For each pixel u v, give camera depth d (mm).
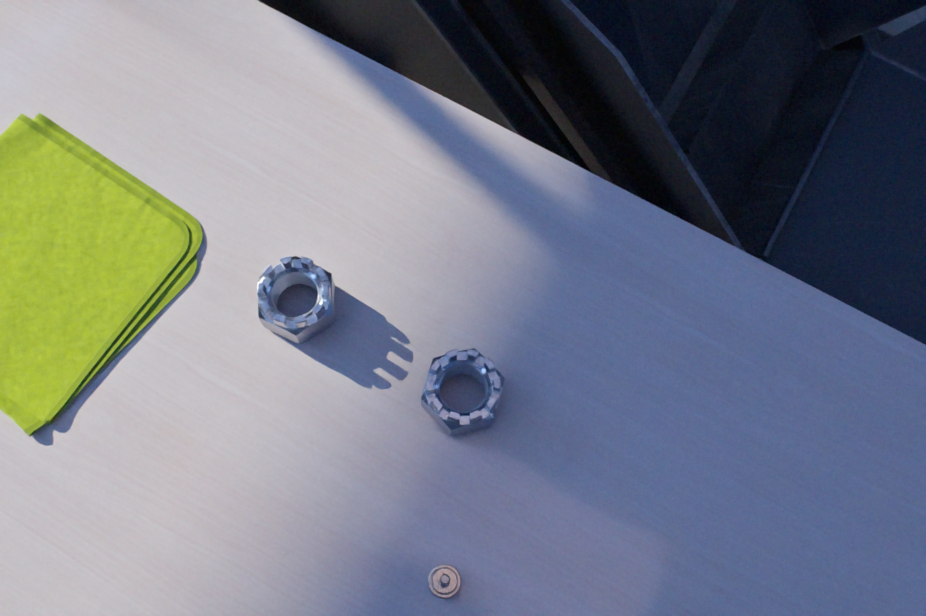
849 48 1630
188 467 621
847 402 647
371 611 597
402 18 1088
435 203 682
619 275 669
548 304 661
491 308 659
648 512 621
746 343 657
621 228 680
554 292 664
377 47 1173
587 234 678
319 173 686
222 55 712
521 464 628
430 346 650
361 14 1126
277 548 607
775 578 611
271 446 626
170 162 685
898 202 1410
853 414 644
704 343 656
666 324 660
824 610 606
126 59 709
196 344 645
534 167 692
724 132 1394
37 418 624
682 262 674
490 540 612
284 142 692
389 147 694
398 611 598
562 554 611
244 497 616
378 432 631
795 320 663
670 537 616
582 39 896
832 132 1439
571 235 677
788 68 1481
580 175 692
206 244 667
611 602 603
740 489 627
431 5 993
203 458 623
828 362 655
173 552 604
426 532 613
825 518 623
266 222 673
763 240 1369
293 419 632
